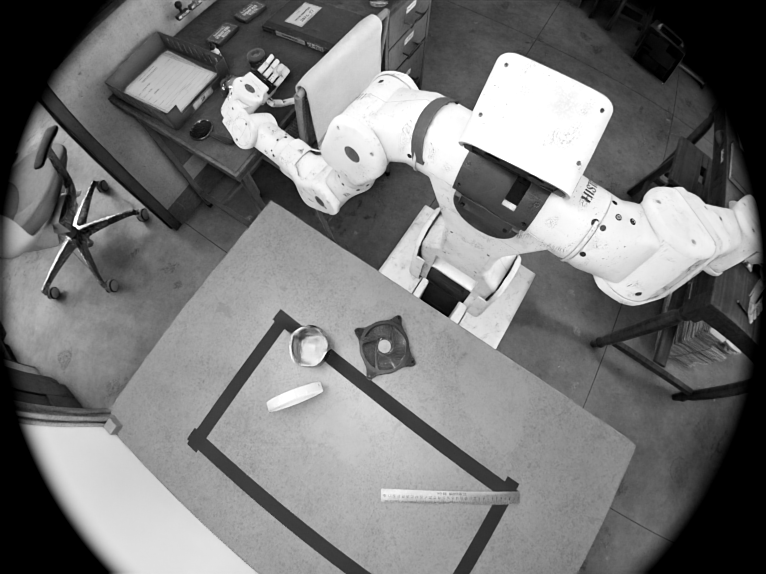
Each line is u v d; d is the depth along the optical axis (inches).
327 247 35.23
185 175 60.42
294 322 32.76
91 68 38.30
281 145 31.69
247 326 32.67
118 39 39.45
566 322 62.55
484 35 87.48
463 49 85.49
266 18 46.78
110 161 48.49
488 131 12.47
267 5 47.88
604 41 88.25
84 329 62.57
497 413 30.03
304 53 43.99
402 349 31.89
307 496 27.99
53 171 49.03
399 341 32.12
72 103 38.47
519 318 62.88
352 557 26.44
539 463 28.61
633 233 14.85
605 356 60.42
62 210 54.16
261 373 31.27
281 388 30.85
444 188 18.75
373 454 29.06
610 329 62.00
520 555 26.24
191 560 22.04
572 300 63.88
